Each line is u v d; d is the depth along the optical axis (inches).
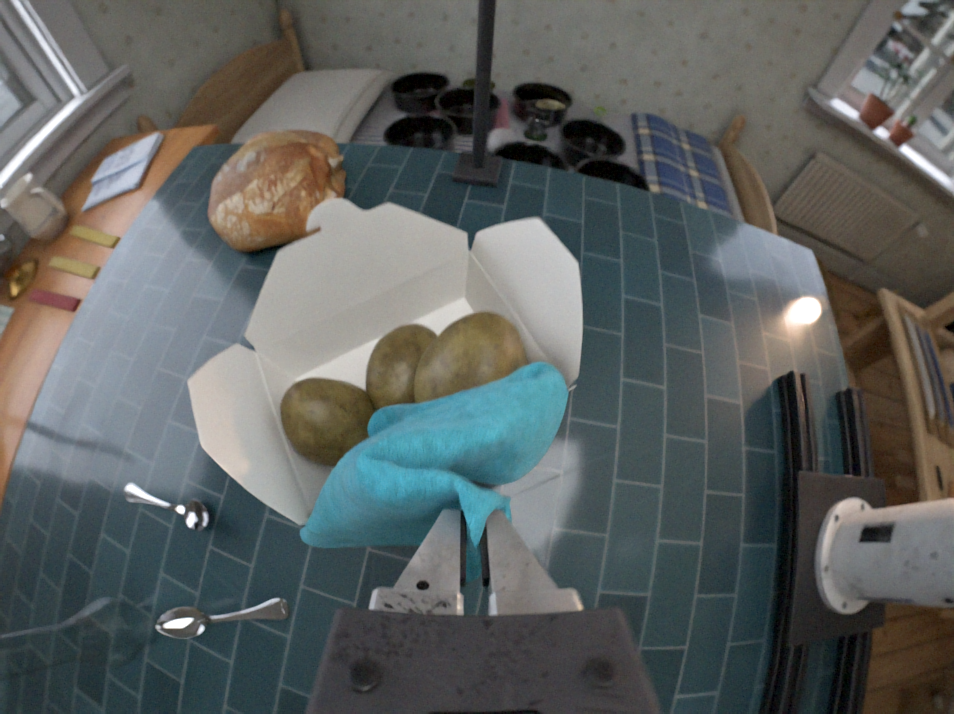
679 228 17.77
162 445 12.42
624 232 17.40
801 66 31.30
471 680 1.98
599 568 11.16
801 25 26.54
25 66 14.61
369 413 10.98
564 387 9.08
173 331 14.64
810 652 8.85
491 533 4.40
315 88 40.86
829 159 39.51
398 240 11.30
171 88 31.16
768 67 33.98
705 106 43.81
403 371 11.19
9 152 16.58
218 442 7.53
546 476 12.53
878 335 32.23
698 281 16.30
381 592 3.27
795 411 12.49
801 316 15.74
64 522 10.43
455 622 2.46
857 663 7.40
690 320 15.34
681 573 10.93
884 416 46.18
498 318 9.13
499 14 40.33
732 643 9.56
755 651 9.29
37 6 11.88
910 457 35.47
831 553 9.14
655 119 45.28
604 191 18.65
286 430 9.97
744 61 34.95
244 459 8.10
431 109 44.76
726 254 17.20
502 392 7.68
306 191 14.70
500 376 8.44
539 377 8.80
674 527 11.67
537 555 11.39
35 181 16.30
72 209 21.09
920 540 5.70
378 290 12.56
